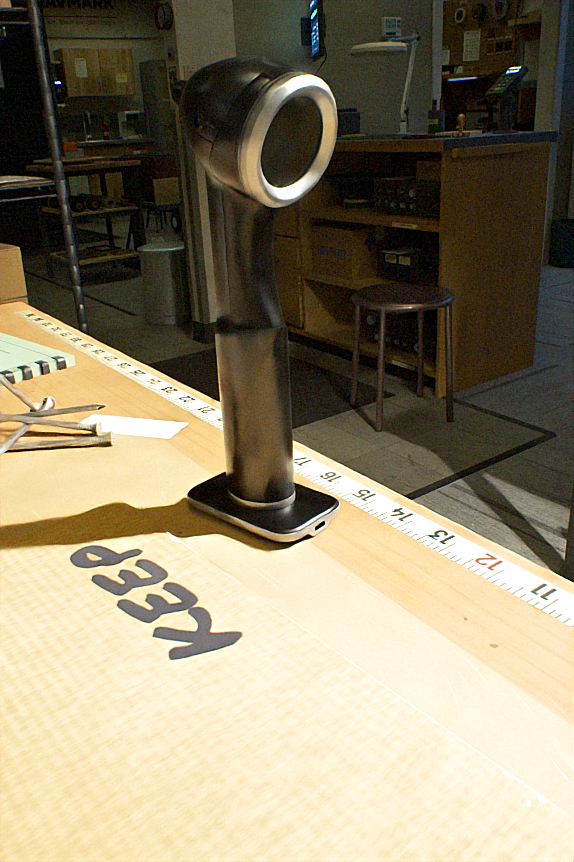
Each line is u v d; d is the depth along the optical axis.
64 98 8.521
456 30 6.018
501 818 0.183
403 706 0.220
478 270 2.769
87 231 8.106
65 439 0.423
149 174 5.347
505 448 2.403
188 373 3.289
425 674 0.239
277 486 0.324
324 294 3.481
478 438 2.487
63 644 0.255
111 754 0.209
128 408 0.479
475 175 2.613
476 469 2.269
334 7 3.591
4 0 1.665
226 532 0.328
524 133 2.699
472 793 0.191
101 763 0.206
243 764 0.203
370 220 2.894
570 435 2.470
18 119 6.254
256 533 0.319
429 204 2.763
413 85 4.017
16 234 6.551
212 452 0.409
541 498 2.085
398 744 0.207
